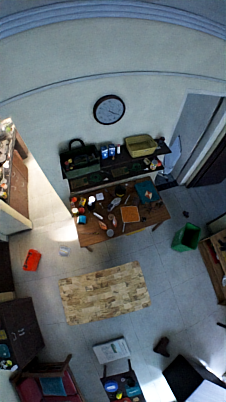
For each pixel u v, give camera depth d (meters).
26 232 2.685
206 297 2.106
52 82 0.766
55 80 0.761
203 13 0.325
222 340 1.699
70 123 1.117
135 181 2.215
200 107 1.700
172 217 2.766
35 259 2.275
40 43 0.511
